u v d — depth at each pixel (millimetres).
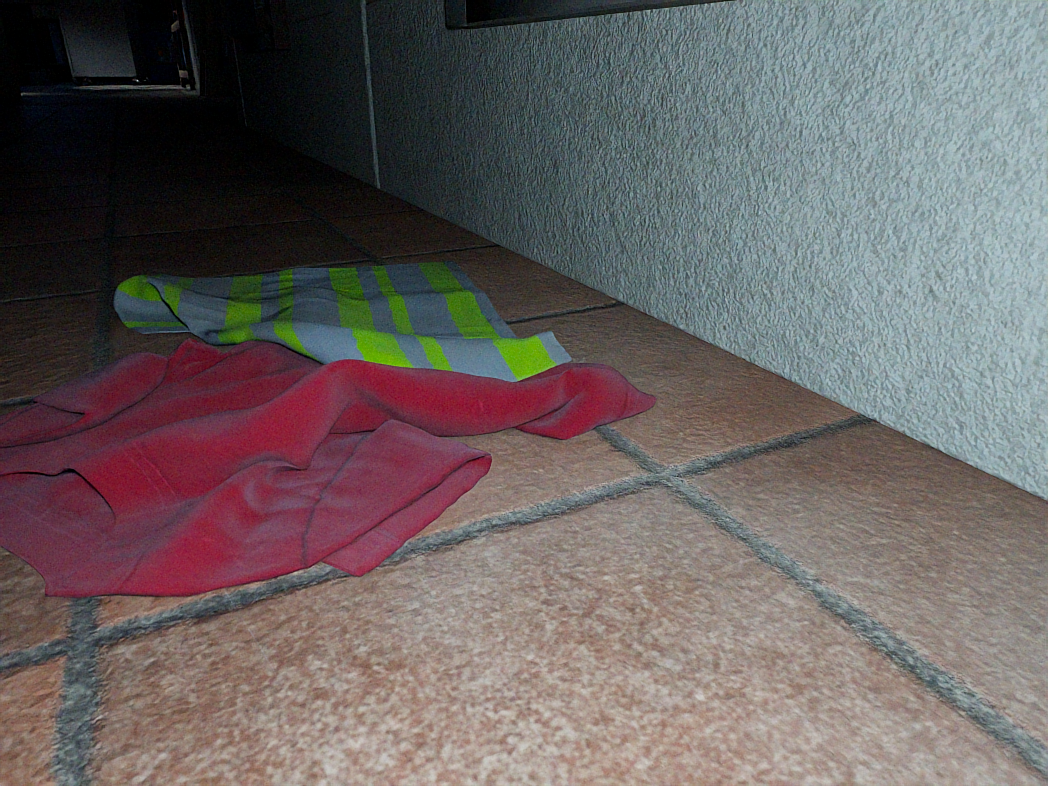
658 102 468
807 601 243
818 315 384
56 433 335
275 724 198
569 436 345
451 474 314
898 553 266
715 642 225
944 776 183
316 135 1362
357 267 643
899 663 217
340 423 342
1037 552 266
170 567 250
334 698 206
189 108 3194
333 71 1168
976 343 311
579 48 536
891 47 320
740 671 215
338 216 871
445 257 682
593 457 332
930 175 315
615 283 551
